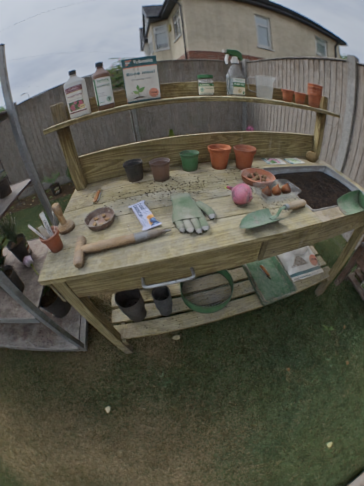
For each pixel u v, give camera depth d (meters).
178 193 0.685
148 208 0.660
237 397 0.781
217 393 0.817
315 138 0.899
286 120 1.993
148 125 2.874
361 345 0.763
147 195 0.729
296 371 0.809
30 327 0.958
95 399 0.792
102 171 0.869
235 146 0.824
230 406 0.743
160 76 2.351
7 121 2.081
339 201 0.572
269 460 0.413
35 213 2.474
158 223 0.577
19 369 0.865
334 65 0.877
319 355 0.839
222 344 1.044
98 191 0.780
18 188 0.702
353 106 0.935
